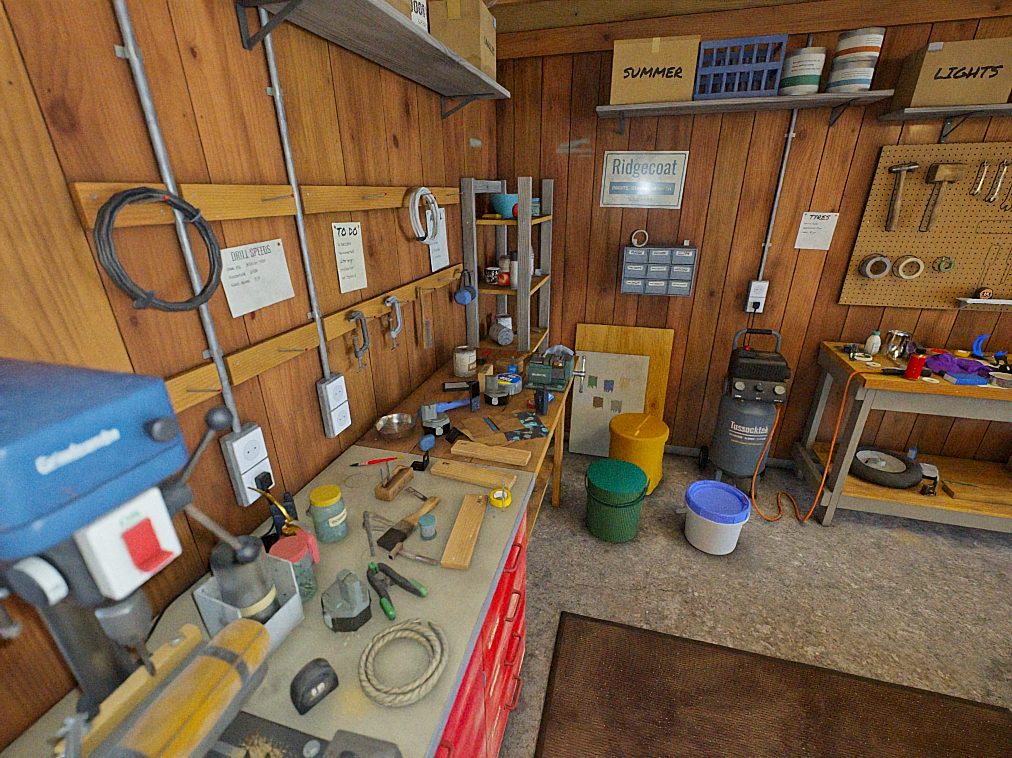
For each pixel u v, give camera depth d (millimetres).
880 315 2558
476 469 1391
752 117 2375
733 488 2414
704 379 2965
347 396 1524
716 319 2804
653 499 2754
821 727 1576
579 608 2040
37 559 416
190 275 930
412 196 1693
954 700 1655
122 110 790
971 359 2374
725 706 1643
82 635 556
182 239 902
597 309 2980
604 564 2279
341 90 1339
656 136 2539
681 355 2946
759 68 2077
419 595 973
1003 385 2031
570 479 2952
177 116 883
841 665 1786
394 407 1846
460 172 2263
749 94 2124
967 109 1954
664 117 2480
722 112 2401
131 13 789
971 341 2488
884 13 2082
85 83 735
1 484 345
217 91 959
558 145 2673
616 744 1533
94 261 774
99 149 763
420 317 1994
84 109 737
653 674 1754
